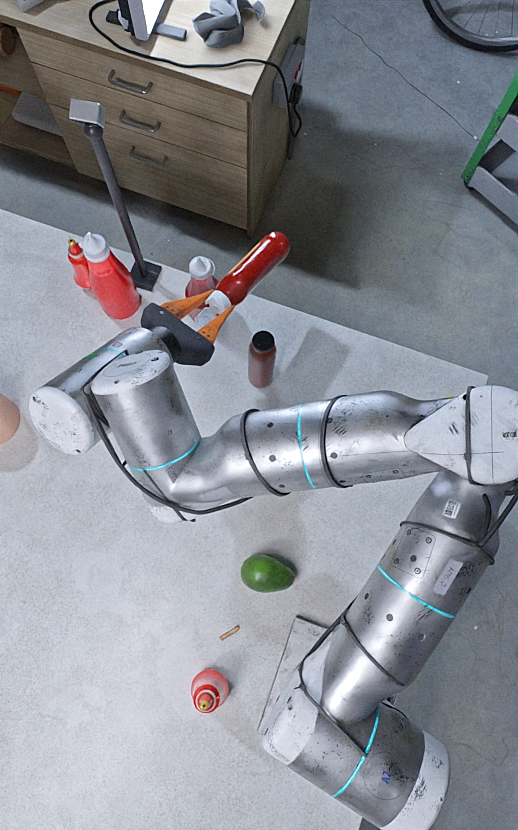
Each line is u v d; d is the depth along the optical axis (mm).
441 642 1809
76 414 688
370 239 2138
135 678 1073
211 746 1047
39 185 2177
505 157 2138
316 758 649
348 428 629
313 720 654
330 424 638
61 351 1223
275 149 1976
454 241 2139
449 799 1706
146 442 683
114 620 1097
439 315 2069
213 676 1029
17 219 1295
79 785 1030
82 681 1071
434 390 1211
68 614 1098
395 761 646
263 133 1734
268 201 2171
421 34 2360
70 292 1255
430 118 2265
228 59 1457
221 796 1029
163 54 1459
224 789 1031
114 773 1035
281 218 2154
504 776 1722
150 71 1509
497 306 2079
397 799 636
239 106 1511
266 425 669
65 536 1132
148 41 1468
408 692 1774
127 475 700
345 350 1230
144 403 662
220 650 1086
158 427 678
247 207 1930
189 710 1061
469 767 1726
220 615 1101
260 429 669
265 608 1105
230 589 1112
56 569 1118
